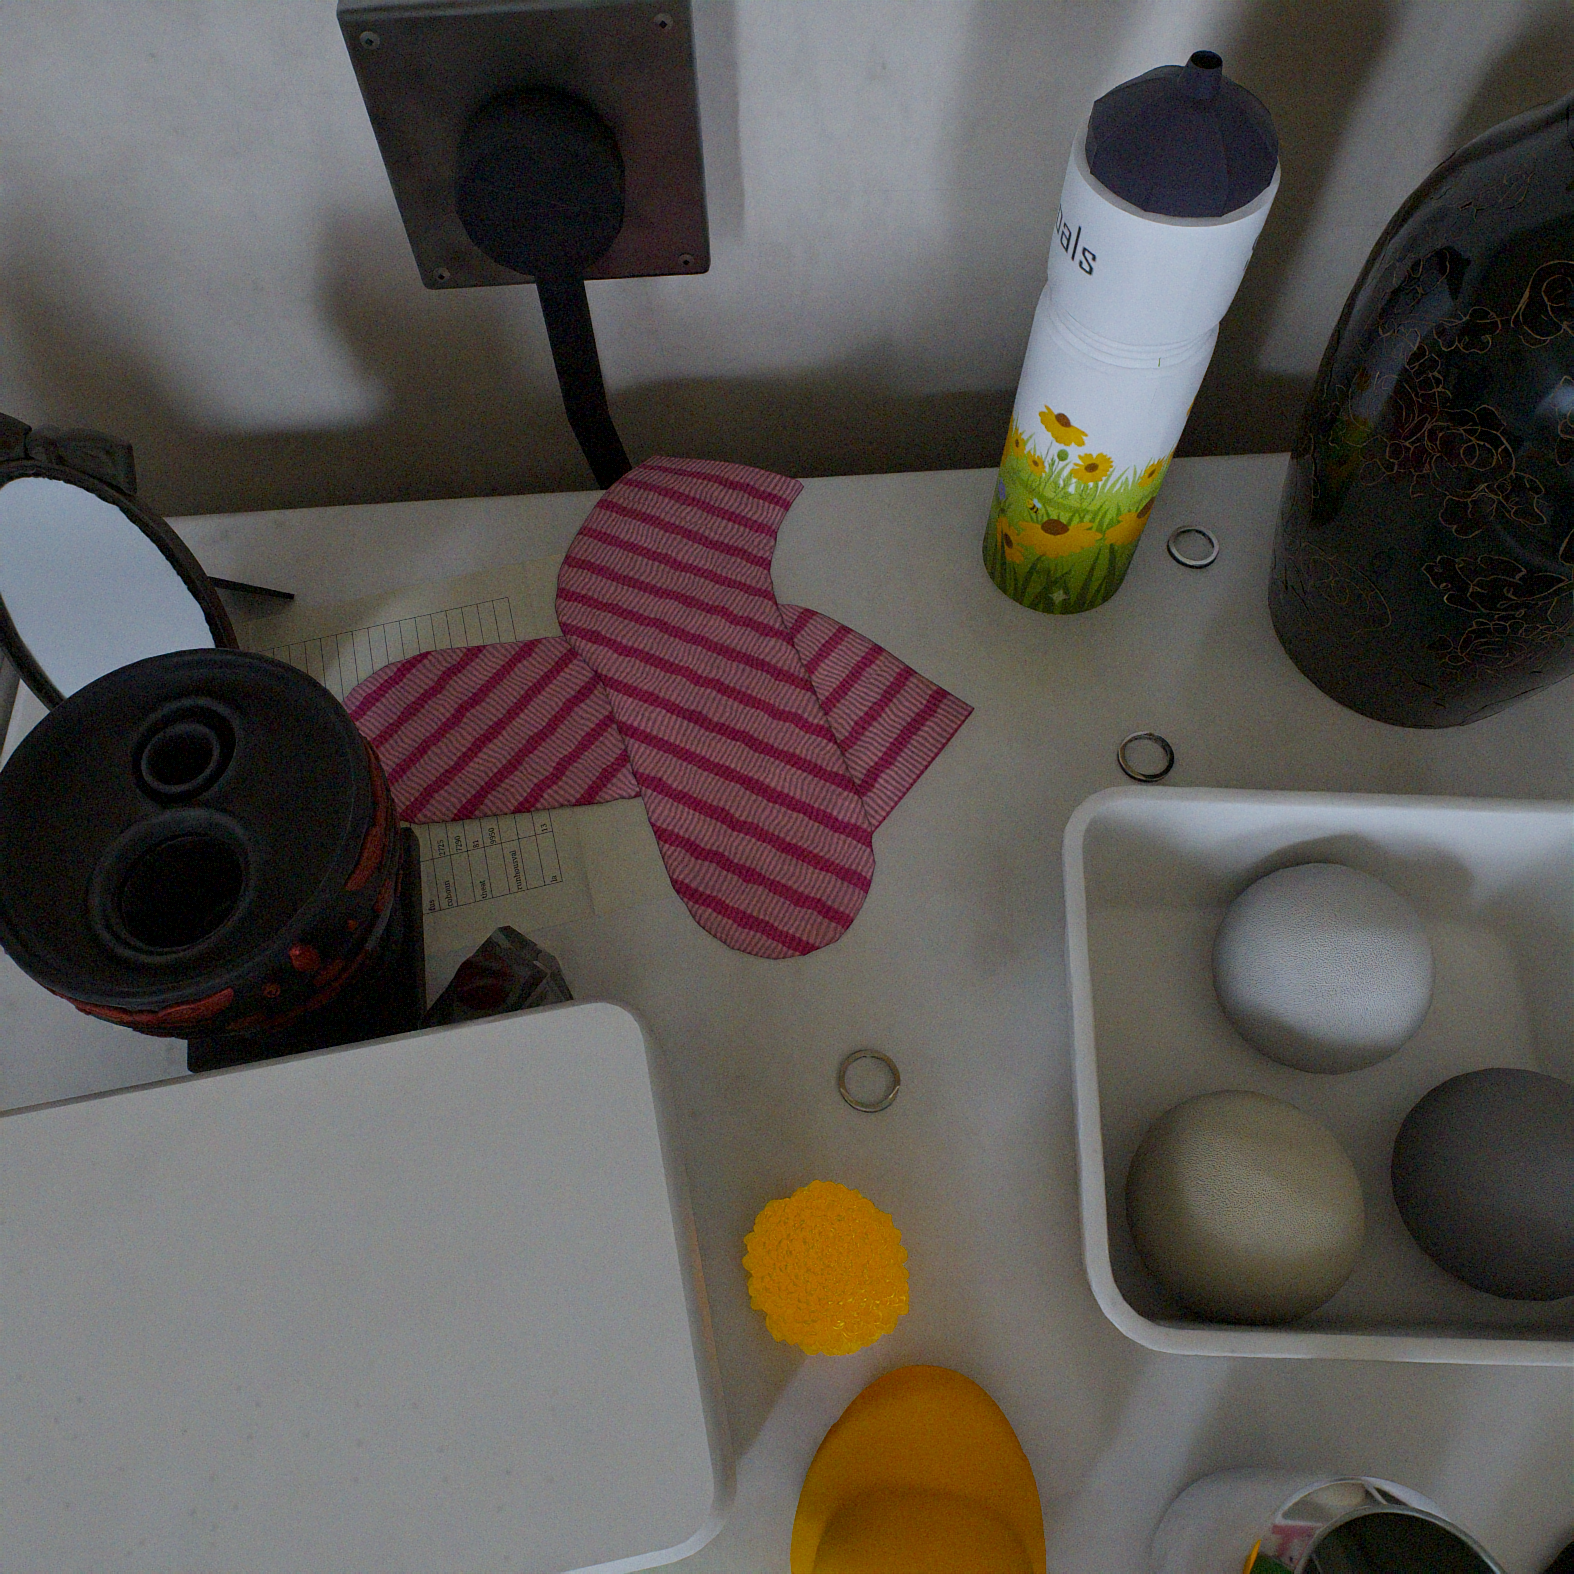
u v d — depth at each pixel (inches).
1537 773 19.48
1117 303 15.35
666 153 18.64
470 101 17.70
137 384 23.48
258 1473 11.22
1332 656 19.01
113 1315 11.84
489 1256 12.05
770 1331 16.04
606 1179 12.36
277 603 21.27
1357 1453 15.31
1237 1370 15.76
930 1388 14.28
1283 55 19.03
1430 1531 12.55
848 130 19.78
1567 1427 15.39
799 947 18.23
